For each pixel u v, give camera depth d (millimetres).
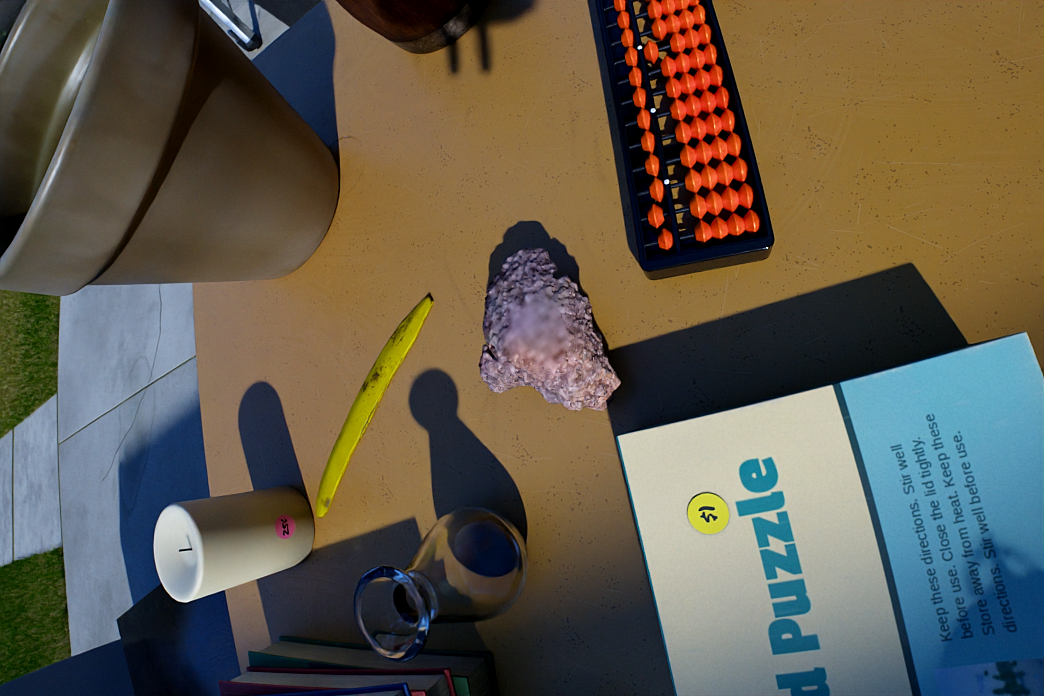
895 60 234
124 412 1879
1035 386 156
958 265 212
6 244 268
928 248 219
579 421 283
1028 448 155
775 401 197
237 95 267
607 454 273
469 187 339
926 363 175
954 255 213
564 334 241
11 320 2797
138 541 1721
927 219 220
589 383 241
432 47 367
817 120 249
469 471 308
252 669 321
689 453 209
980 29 216
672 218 257
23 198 292
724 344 255
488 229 328
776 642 182
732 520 197
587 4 321
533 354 246
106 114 189
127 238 237
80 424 2080
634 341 276
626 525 263
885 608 168
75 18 280
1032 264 197
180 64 216
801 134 252
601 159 300
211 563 272
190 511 280
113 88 188
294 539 336
